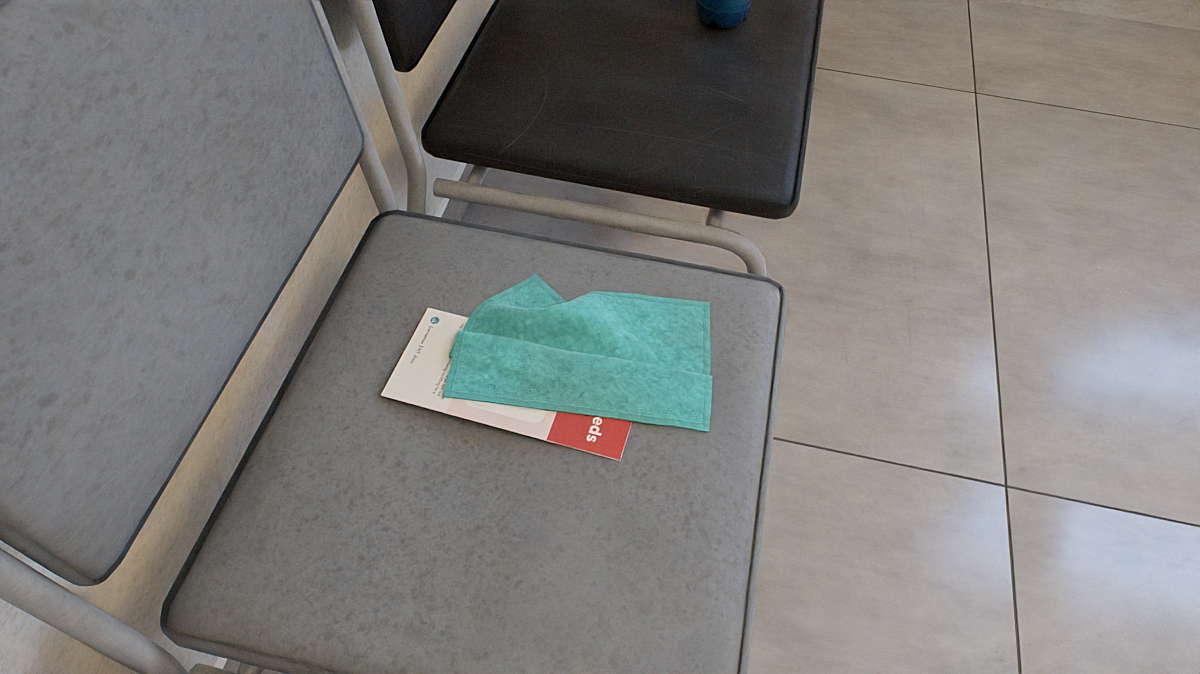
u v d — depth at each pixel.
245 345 0.633
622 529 0.624
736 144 0.899
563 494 0.645
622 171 0.887
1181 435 1.227
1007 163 1.583
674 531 0.622
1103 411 1.249
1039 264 1.427
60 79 0.439
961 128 1.642
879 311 1.353
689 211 1.478
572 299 0.764
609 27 1.028
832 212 1.488
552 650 0.574
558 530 0.624
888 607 1.059
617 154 0.892
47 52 0.430
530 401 0.687
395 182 1.146
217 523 0.634
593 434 0.673
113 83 0.472
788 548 1.103
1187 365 1.306
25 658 0.622
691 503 0.640
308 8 0.653
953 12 1.891
